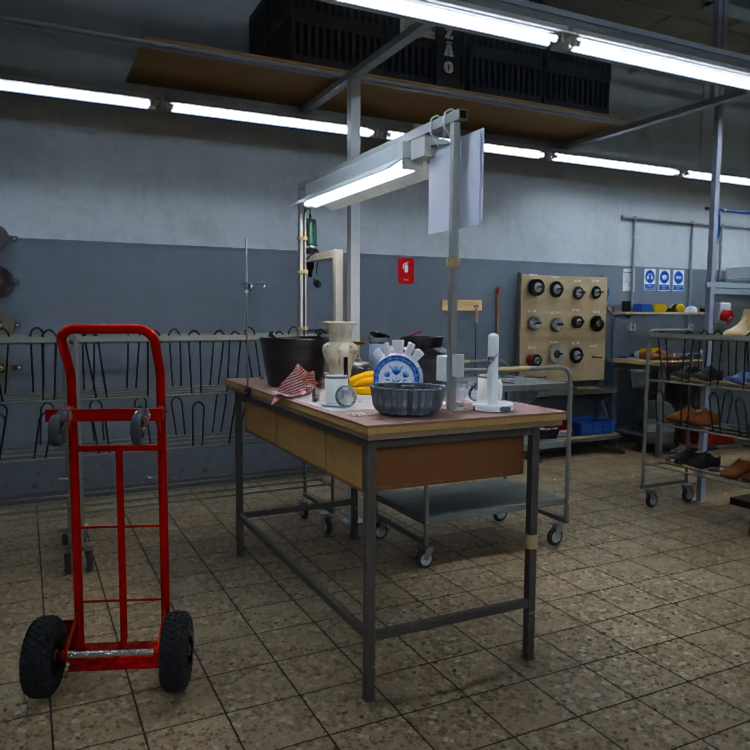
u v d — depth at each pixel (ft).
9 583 10.856
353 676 8.122
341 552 12.342
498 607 8.275
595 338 21.642
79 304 15.452
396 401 7.491
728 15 15.729
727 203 24.178
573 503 15.628
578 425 20.728
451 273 7.957
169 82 14.441
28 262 14.947
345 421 7.505
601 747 6.811
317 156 17.572
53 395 10.989
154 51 12.734
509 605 8.345
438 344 9.437
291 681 8.005
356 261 13.688
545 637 9.128
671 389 23.729
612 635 9.194
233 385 11.506
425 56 14.802
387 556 12.150
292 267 17.524
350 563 11.800
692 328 23.696
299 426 9.520
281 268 17.402
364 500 7.439
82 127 15.189
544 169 20.665
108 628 9.325
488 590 10.674
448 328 8.053
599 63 16.805
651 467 19.369
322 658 8.542
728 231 24.315
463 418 7.531
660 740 6.928
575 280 21.104
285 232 17.371
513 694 7.754
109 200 15.546
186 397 16.641
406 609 9.972
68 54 14.955
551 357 20.769
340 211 17.962
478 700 7.630
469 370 11.510
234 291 16.935
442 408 8.210
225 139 16.544
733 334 13.550
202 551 12.358
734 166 24.180
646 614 9.845
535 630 9.329
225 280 16.818
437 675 8.154
